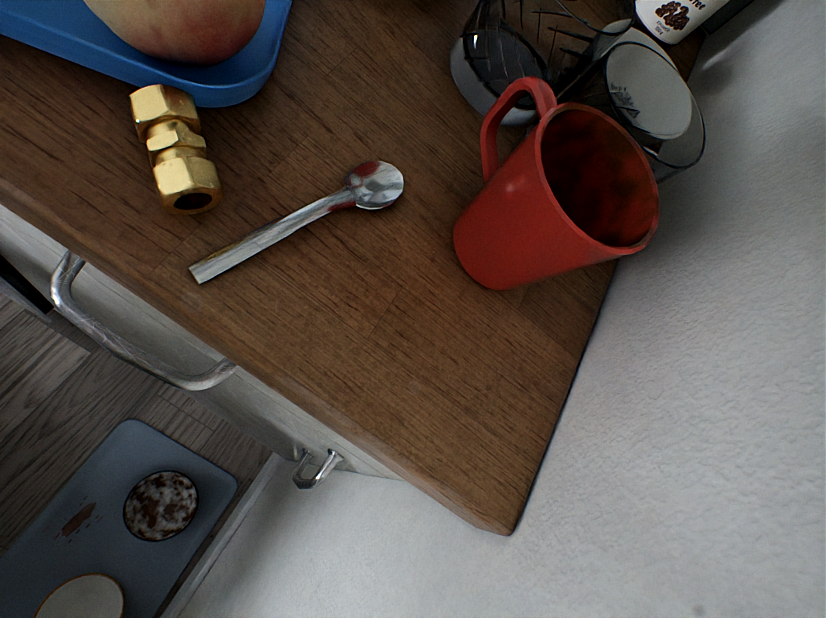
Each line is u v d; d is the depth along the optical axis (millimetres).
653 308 290
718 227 289
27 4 216
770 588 151
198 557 943
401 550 350
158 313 364
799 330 200
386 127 292
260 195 243
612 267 352
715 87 424
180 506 941
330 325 242
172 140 203
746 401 198
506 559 253
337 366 238
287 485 794
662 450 217
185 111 210
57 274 296
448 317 275
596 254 214
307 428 450
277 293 234
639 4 422
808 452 167
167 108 203
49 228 209
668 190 371
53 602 818
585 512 230
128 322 488
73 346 943
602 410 268
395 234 274
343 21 299
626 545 200
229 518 965
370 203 267
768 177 282
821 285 206
